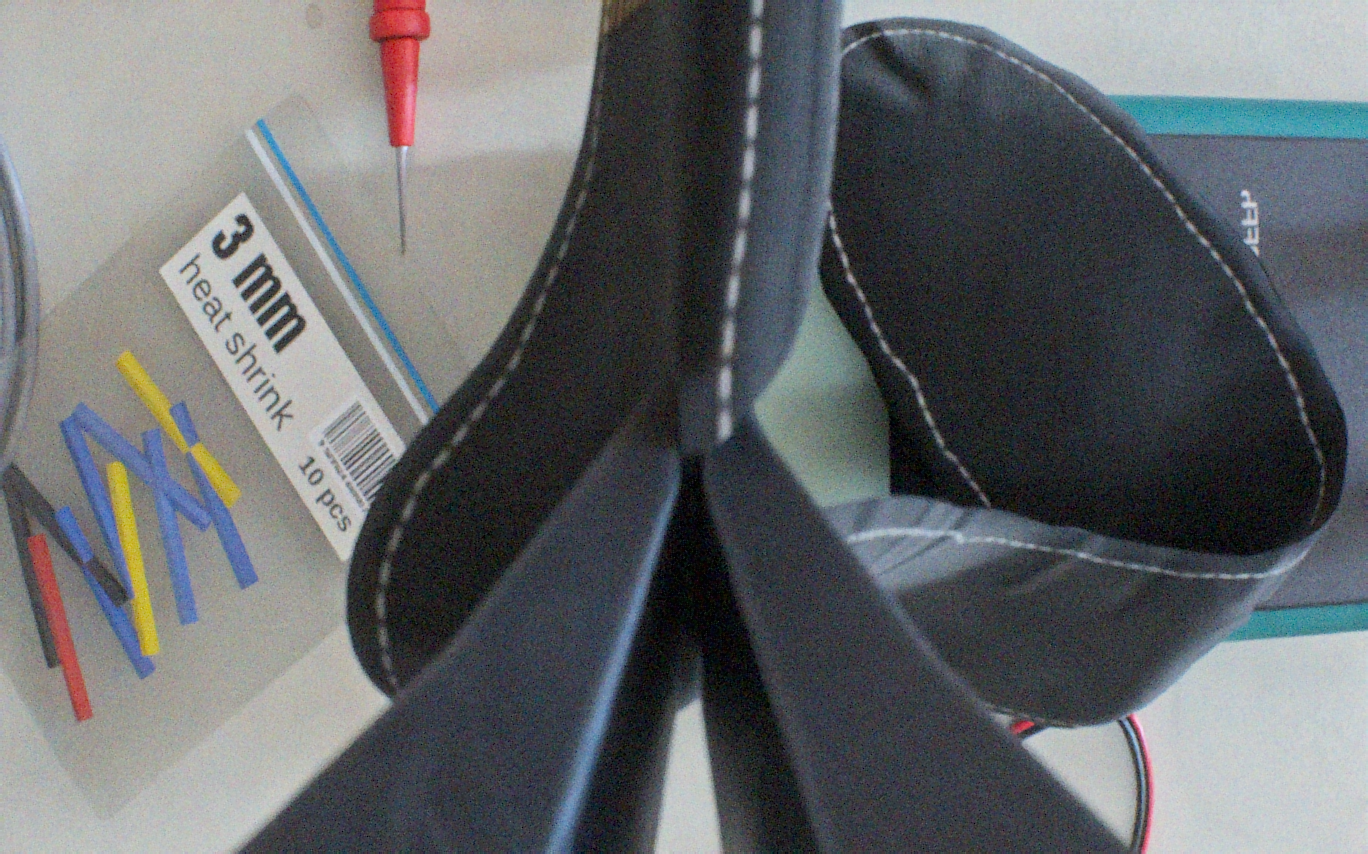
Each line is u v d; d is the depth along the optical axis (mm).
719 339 115
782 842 88
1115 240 234
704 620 115
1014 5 278
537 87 278
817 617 95
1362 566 251
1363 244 247
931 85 246
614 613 96
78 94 277
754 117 119
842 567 100
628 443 115
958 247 236
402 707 87
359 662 154
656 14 145
